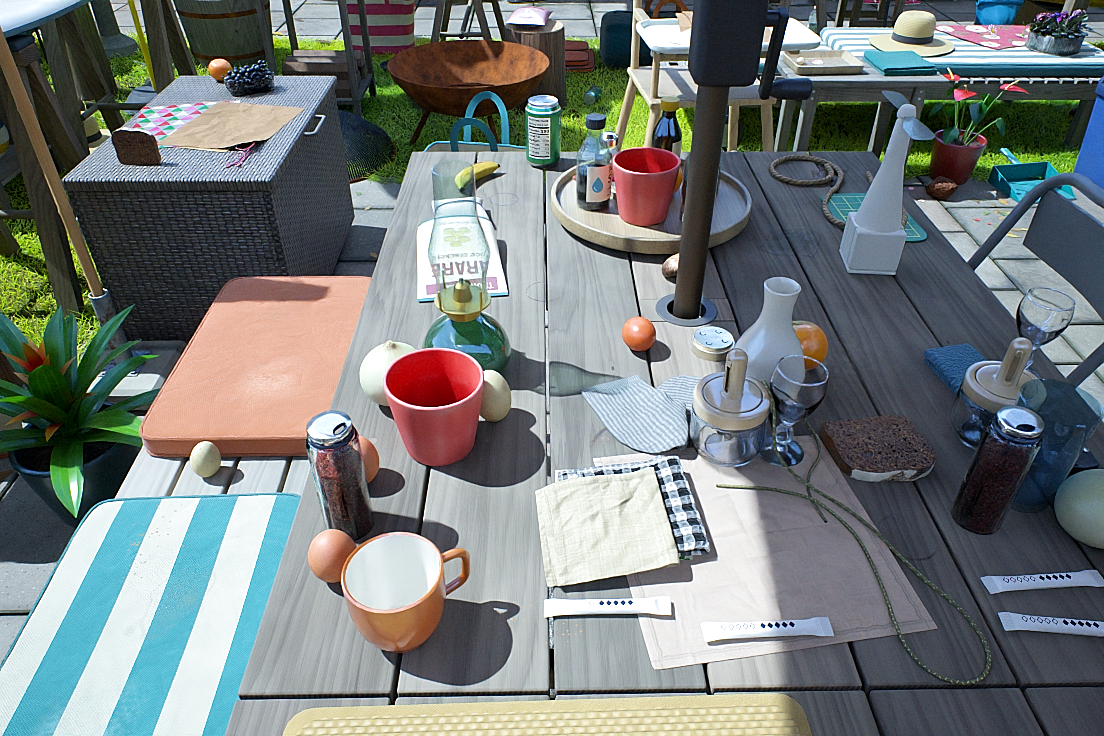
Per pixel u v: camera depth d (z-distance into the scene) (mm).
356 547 751
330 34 4969
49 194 2267
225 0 4164
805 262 1250
